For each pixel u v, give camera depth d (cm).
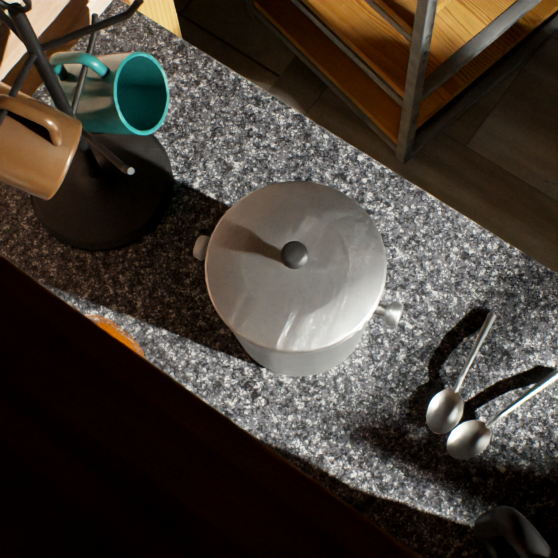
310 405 111.3
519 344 112.1
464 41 196.6
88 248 117.3
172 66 124.1
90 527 34.8
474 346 110.9
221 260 100.2
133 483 35.1
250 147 120.5
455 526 106.9
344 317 97.9
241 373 112.7
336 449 109.8
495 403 110.3
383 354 112.5
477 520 96.7
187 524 34.6
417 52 177.3
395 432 110.0
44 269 117.5
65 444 35.6
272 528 34.5
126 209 117.4
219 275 99.8
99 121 109.1
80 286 116.6
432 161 217.5
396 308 101.8
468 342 112.4
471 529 106.7
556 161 216.0
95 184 117.2
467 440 109.2
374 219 117.1
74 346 36.6
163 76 111.5
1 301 37.3
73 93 109.4
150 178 118.4
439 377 111.5
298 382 112.1
